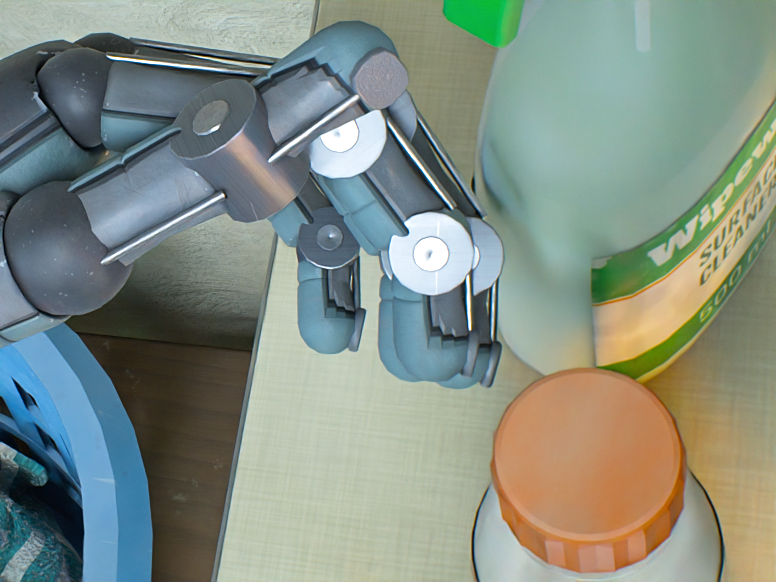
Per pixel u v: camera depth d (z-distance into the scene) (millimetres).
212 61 453
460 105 593
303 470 562
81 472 786
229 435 1028
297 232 491
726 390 543
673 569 404
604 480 380
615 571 391
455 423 557
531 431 386
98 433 791
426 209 421
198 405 1038
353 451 560
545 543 382
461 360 425
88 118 426
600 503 378
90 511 779
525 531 387
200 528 1013
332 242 487
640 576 402
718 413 541
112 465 785
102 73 427
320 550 552
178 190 403
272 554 555
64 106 426
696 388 545
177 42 795
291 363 574
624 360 521
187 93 425
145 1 769
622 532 375
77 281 410
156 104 424
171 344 1055
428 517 548
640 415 383
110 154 444
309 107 396
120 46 451
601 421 384
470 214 445
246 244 971
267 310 582
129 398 1048
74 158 430
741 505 530
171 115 423
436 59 600
